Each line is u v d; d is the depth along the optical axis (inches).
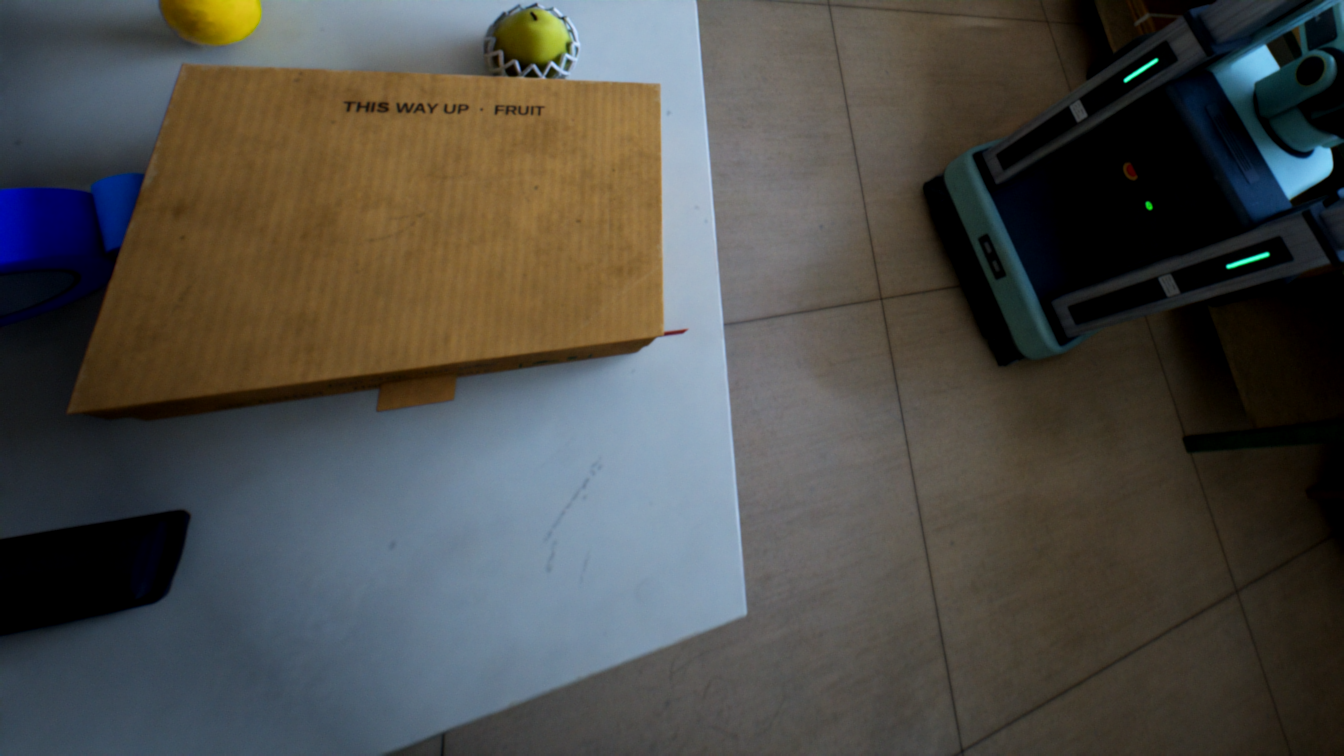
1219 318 71.62
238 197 18.32
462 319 19.32
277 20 24.77
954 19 86.42
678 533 23.18
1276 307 76.45
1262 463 76.11
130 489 18.20
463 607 20.02
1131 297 52.63
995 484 61.20
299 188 19.01
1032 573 59.07
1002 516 60.16
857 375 60.07
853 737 48.17
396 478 20.64
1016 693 54.19
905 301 65.43
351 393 21.06
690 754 43.94
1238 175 46.72
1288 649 66.93
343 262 18.70
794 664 48.56
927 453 59.71
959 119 79.12
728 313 57.53
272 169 18.93
